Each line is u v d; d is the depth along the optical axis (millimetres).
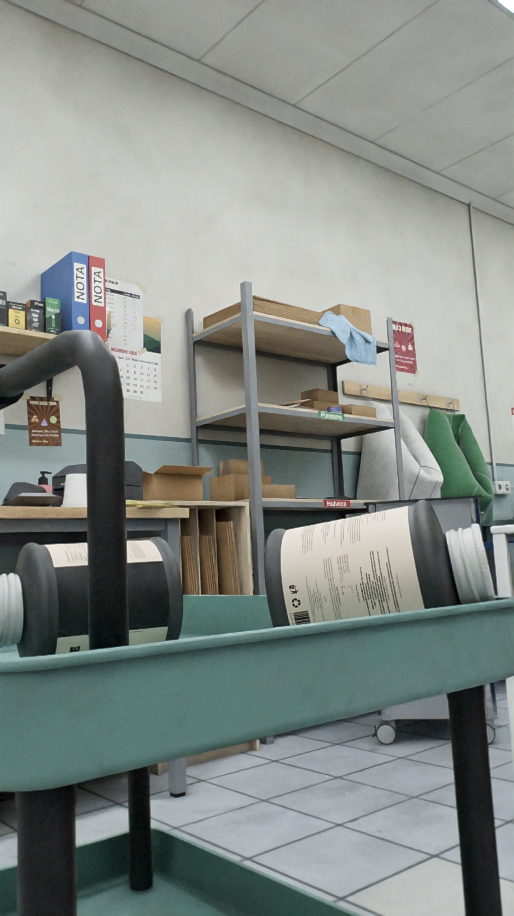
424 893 1523
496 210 5169
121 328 3151
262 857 1748
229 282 3569
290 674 325
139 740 275
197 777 2429
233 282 3585
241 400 3517
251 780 2367
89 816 2097
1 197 2891
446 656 393
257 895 620
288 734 2966
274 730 317
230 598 668
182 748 287
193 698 292
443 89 3848
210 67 3583
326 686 337
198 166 3544
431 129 4206
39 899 266
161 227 3358
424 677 380
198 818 2037
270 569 444
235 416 3214
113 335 3122
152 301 3272
